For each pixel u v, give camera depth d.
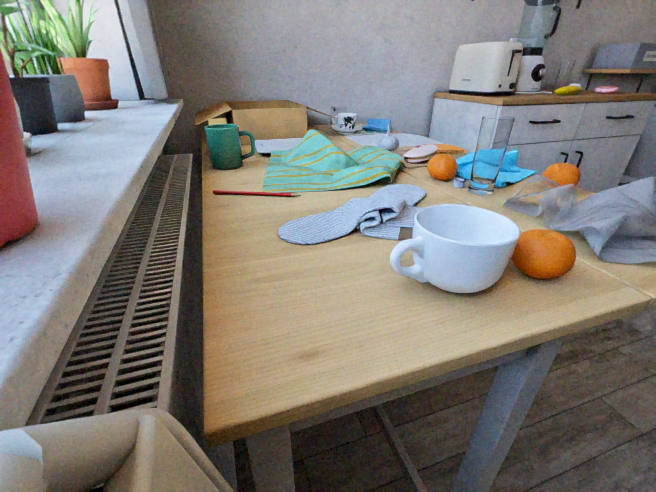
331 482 0.847
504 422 0.452
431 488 0.835
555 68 1.715
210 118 0.973
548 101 1.260
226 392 0.243
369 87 1.445
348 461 0.892
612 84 1.893
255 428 0.230
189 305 0.456
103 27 0.896
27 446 0.078
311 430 0.969
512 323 0.309
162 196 0.676
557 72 1.731
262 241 0.456
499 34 1.527
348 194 0.629
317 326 0.305
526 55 1.422
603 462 0.891
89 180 0.276
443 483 0.845
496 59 1.247
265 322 0.310
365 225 0.467
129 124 0.560
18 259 0.161
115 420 0.113
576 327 0.319
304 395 0.240
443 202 0.591
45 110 0.467
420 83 1.513
